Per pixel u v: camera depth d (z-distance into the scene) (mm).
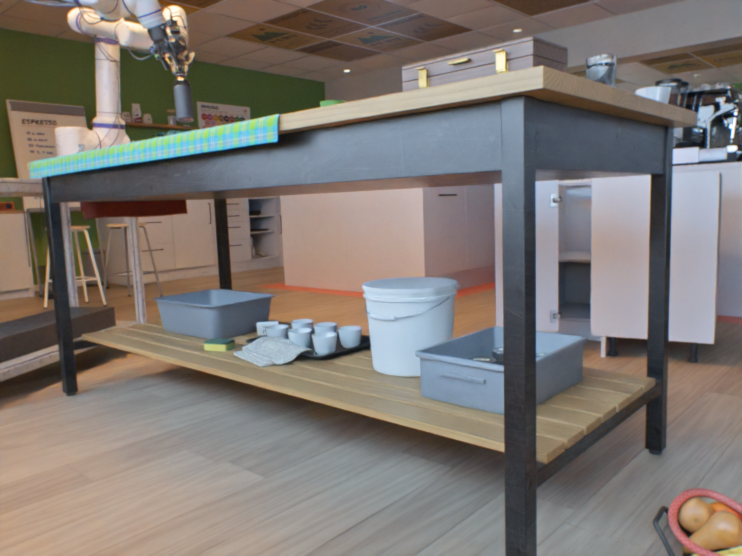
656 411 1751
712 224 2575
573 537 1357
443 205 4926
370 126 1313
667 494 1535
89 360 3166
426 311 1747
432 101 1148
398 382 1741
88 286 6393
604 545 1322
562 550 1309
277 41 6694
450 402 1541
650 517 1429
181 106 2620
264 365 1961
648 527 1387
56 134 3128
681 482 1596
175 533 1435
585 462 1737
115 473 1779
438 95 1138
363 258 5191
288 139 1489
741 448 1793
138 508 1563
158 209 2893
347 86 8664
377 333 1818
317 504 1550
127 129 6809
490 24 6305
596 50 6342
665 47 5911
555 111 1167
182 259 6730
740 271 3616
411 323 1758
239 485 1672
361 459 1813
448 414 1465
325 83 8939
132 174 2006
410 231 4826
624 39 6149
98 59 3186
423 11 5794
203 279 6676
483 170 1144
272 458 1844
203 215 6894
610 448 1827
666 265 1695
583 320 3180
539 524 1416
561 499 1530
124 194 2056
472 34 6660
